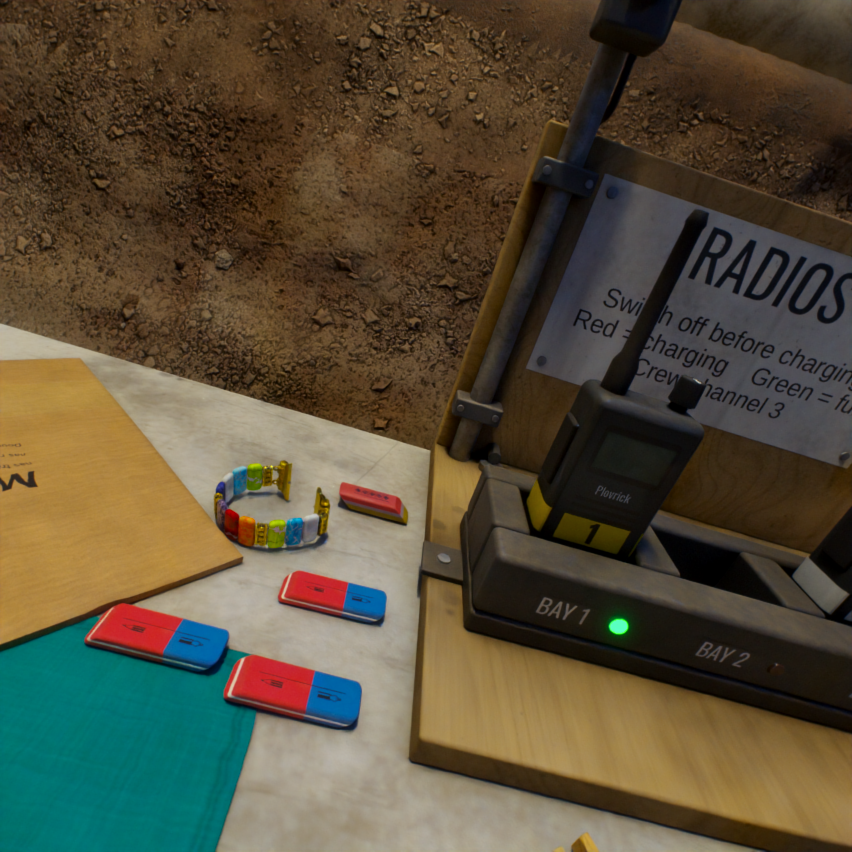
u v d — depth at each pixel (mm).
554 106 854
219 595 249
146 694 195
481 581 244
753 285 362
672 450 234
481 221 926
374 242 932
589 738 216
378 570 300
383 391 989
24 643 198
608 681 249
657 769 212
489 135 873
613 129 860
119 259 953
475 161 893
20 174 951
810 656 243
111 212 930
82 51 850
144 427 362
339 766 193
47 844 148
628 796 201
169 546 262
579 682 243
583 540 260
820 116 836
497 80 844
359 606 259
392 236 934
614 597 236
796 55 1075
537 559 236
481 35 822
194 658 205
